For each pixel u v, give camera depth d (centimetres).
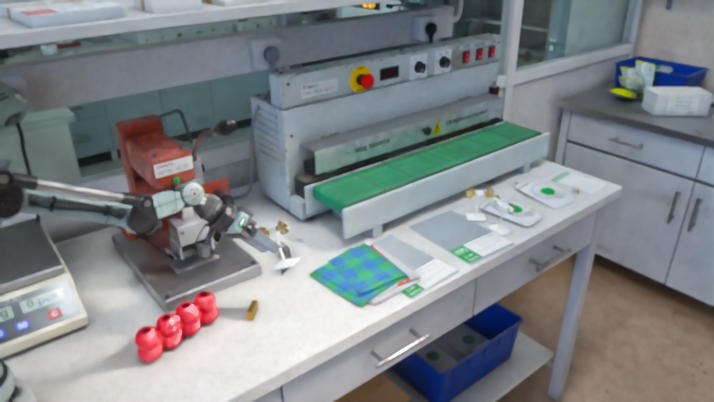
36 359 96.8
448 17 182.2
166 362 96.0
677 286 235.7
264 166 147.2
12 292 100.6
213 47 134.9
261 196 154.6
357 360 111.3
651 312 238.7
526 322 234.1
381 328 107.5
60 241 135.9
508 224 138.7
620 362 211.8
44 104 115.6
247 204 150.3
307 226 139.0
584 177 163.4
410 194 136.1
